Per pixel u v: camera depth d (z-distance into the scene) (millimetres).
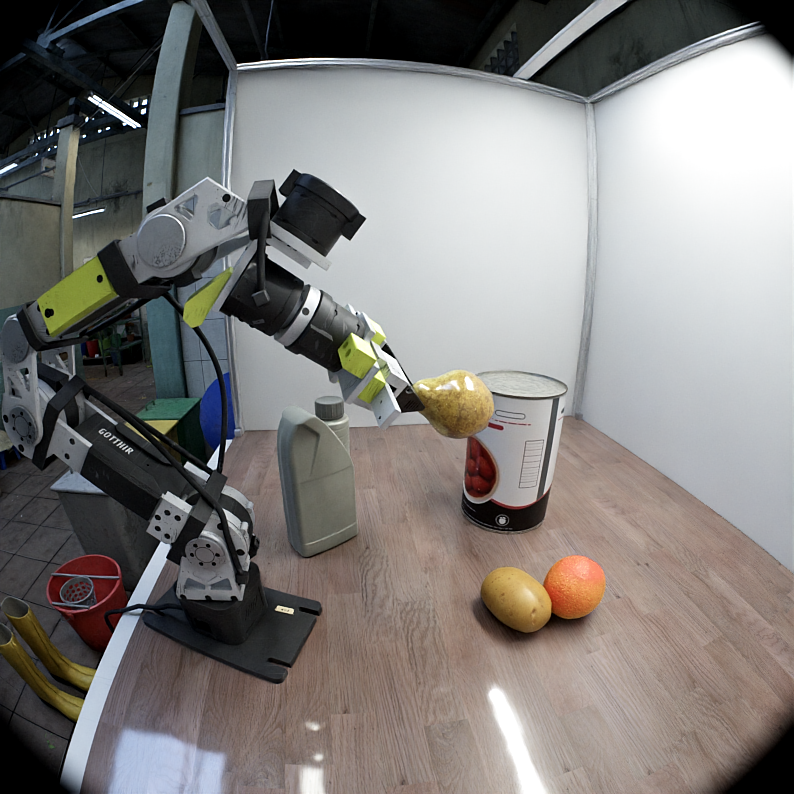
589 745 245
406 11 2894
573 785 205
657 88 591
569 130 878
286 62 720
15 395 260
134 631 361
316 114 791
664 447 761
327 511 545
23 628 669
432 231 922
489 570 521
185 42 1522
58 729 566
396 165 860
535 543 575
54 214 2820
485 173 893
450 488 747
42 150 3524
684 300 679
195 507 327
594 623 405
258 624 402
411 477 789
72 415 308
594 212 945
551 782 214
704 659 304
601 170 886
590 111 847
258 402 986
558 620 419
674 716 245
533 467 566
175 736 242
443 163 873
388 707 315
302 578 501
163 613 393
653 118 641
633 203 790
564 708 296
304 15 3127
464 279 970
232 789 202
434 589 488
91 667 881
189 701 289
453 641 401
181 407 2005
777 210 401
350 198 870
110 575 1160
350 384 320
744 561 447
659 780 177
